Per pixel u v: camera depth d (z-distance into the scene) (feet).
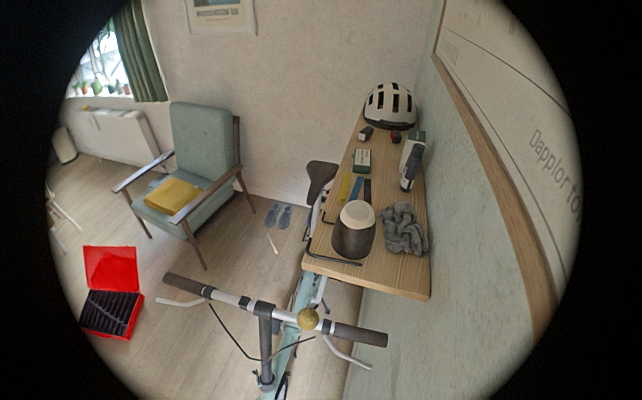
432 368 0.987
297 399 3.643
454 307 0.966
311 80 4.708
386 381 1.648
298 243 6.131
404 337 1.555
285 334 3.059
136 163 7.832
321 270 1.419
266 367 2.016
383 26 3.719
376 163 2.251
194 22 4.497
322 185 3.018
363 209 1.310
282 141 5.905
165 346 4.148
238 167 5.492
